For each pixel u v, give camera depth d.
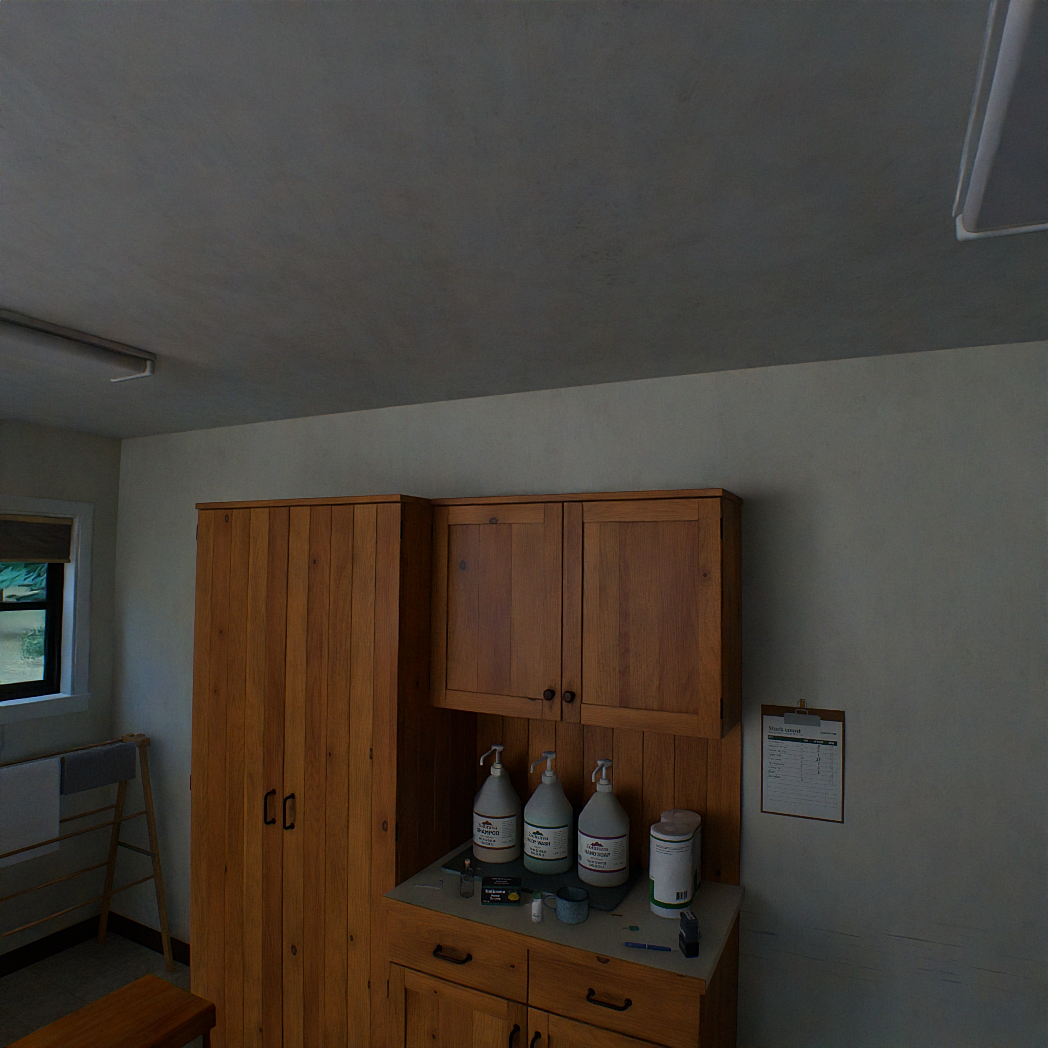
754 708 2.080
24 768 2.676
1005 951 1.745
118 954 3.144
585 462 2.373
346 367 2.195
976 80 0.829
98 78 0.848
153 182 1.102
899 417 1.952
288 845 2.235
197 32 0.776
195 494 3.233
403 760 2.093
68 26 0.756
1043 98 0.763
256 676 2.339
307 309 1.687
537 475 2.450
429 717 2.220
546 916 1.873
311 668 2.233
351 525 2.194
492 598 2.147
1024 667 1.778
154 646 3.303
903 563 1.925
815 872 1.972
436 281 1.516
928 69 0.816
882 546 1.952
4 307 1.647
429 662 2.228
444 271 1.463
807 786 1.992
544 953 1.745
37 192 1.121
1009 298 1.525
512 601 2.116
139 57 0.813
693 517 1.880
